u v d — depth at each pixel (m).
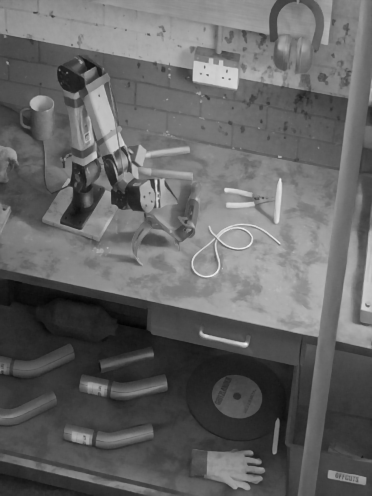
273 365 4.230
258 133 3.850
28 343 4.239
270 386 4.145
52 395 4.012
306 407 4.090
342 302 3.402
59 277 3.409
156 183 3.466
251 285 3.431
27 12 3.809
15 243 3.502
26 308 4.364
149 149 3.866
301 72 3.537
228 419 4.026
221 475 3.817
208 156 3.858
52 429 3.963
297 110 3.777
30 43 3.864
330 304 1.510
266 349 3.391
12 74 3.939
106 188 3.710
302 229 3.622
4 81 3.960
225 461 3.854
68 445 3.919
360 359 3.961
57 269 3.432
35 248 3.492
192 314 3.384
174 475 3.855
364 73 1.337
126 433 3.912
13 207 3.619
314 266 3.505
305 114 3.778
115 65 3.837
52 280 3.401
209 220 3.628
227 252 3.527
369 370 3.975
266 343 3.380
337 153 3.824
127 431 3.917
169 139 3.911
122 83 3.866
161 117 3.899
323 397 1.592
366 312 3.307
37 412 3.985
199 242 3.552
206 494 3.808
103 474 3.848
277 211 3.610
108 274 3.430
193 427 4.004
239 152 3.882
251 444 3.966
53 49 3.857
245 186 3.757
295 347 3.364
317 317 3.352
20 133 3.888
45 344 4.240
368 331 3.323
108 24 3.767
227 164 3.833
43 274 3.414
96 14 3.759
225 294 3.398
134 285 3.403
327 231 3.622
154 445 3.939
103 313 4.217
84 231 3.534
